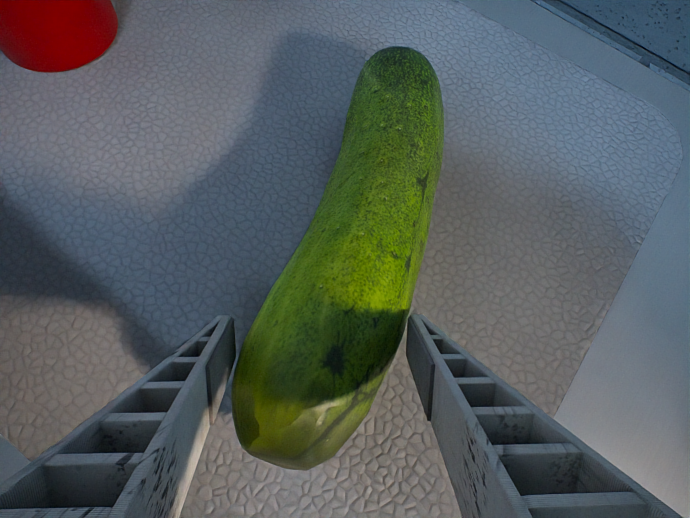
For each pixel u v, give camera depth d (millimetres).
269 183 206
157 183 203
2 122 210
